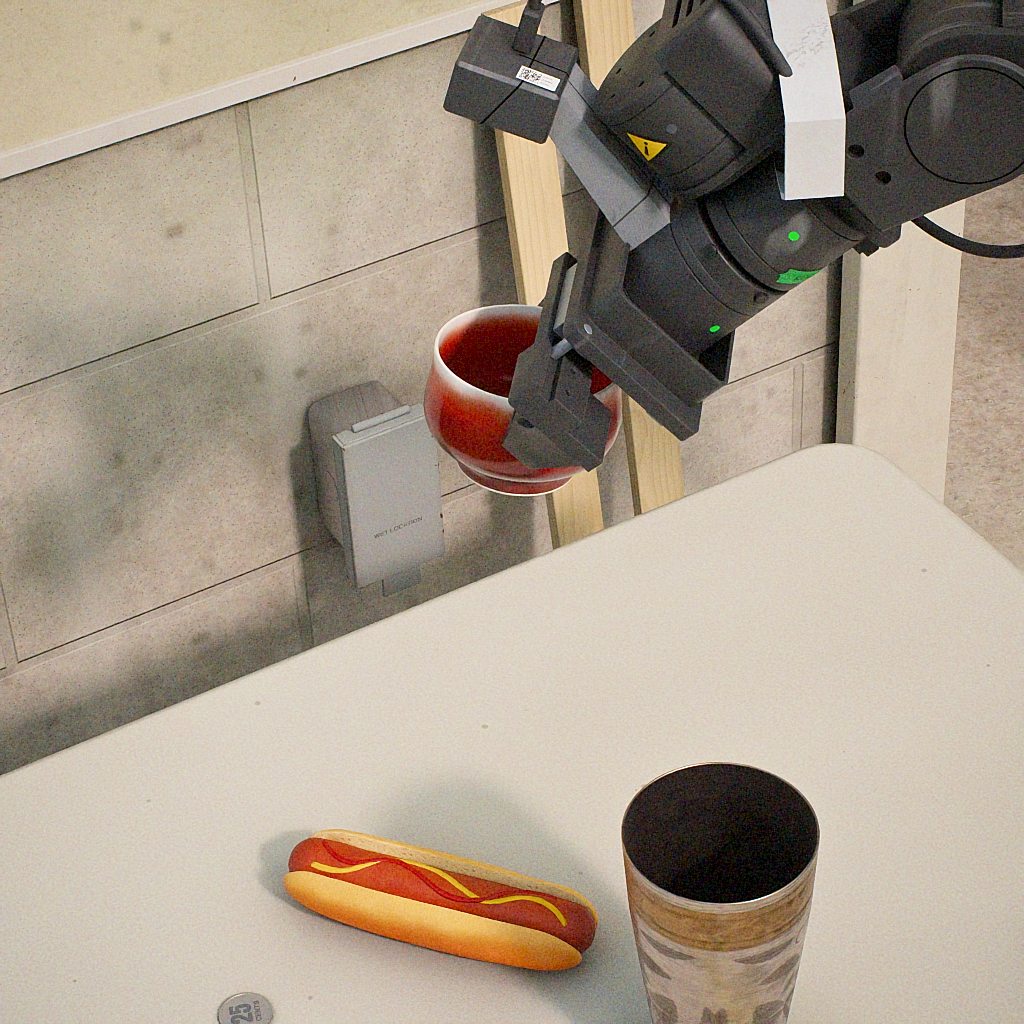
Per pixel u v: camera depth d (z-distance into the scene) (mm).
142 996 1204
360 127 1615
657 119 992
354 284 1678
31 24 1461
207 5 1510
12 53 1463
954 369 2800
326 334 1688
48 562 1671
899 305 1900
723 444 1935
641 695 1344
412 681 1360
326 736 1331
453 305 1730
